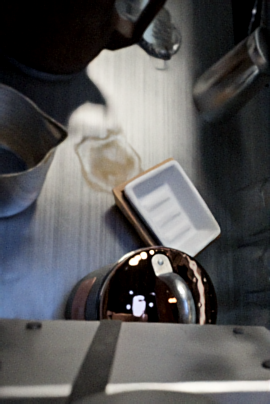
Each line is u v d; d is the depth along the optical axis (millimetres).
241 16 618
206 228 451
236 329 168
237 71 455
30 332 137
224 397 108
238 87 471
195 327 170
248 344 152
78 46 333
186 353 132
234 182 548
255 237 558
